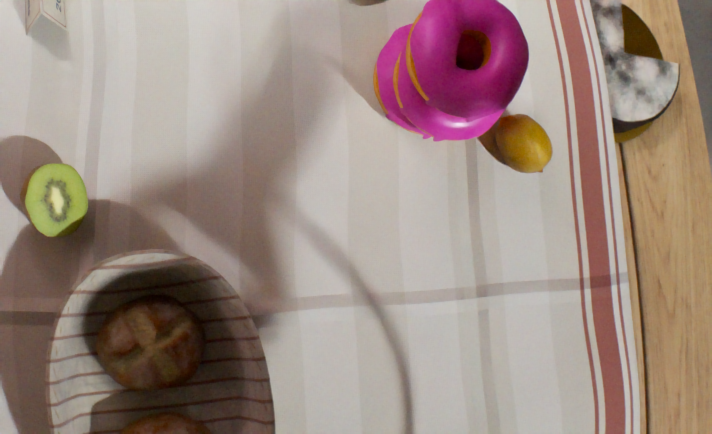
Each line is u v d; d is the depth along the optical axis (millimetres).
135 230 650
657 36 1117
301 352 626
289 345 628
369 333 637
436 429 611
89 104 685
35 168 618
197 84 703
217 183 672
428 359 633
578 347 645
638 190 1024
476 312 652
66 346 564
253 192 673
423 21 625
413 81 629
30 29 689
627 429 615
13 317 612
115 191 660
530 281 666
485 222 683
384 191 685
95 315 611
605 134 721
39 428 580
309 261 656
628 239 996
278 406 608
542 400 626
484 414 618
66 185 626
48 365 539
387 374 626
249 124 694
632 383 633
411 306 649
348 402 614
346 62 725
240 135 690
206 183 671
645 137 1054
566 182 704
